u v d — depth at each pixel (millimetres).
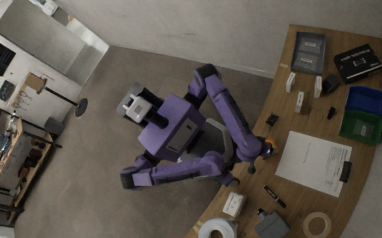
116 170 2173
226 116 604
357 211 267
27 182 3186
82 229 1987
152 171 654
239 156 537
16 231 2953
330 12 563
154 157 968
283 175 566
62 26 4637
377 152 298
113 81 3196
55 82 3530
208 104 1792
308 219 393
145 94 997
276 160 621
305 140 562
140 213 1650
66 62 4955
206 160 576
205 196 1346
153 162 958
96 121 2963
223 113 617
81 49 5085
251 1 907
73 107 3737
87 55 4564
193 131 1010
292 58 731
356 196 306
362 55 439
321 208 387
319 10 608
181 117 913
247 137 529
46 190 2957
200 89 800
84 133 3026
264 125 735
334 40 597
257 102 1433
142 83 2662
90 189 2285
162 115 1002
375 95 363
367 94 398
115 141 2447
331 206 362
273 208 527
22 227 2881
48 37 4528
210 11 1241
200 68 717
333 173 414
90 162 2566
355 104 439
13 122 3234
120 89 2948
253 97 1481
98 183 2251
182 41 1959
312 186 455
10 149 2785
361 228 204
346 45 539
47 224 2462
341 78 525
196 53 2012
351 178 351
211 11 1234
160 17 1767
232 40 1377
